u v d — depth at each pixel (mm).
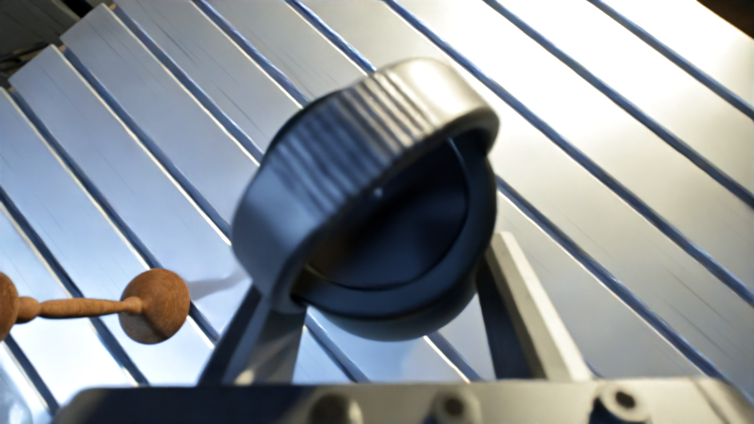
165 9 383
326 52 361
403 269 79
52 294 329
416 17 364
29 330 323
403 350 301
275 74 373
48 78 375
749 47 336
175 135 353
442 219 81
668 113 328
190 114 357
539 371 70
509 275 96
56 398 310
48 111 367
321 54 361
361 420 51
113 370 312
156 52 387
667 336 302
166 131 355
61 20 835
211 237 330
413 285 77
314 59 361
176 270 326
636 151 323
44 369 316
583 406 52
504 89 343
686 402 52
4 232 344
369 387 55
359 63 370
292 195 55
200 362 309
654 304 296
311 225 54
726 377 284
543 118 334
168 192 342
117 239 335
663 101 330
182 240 331
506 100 353
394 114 54
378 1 370
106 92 381
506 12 363
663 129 327
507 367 88
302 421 52
